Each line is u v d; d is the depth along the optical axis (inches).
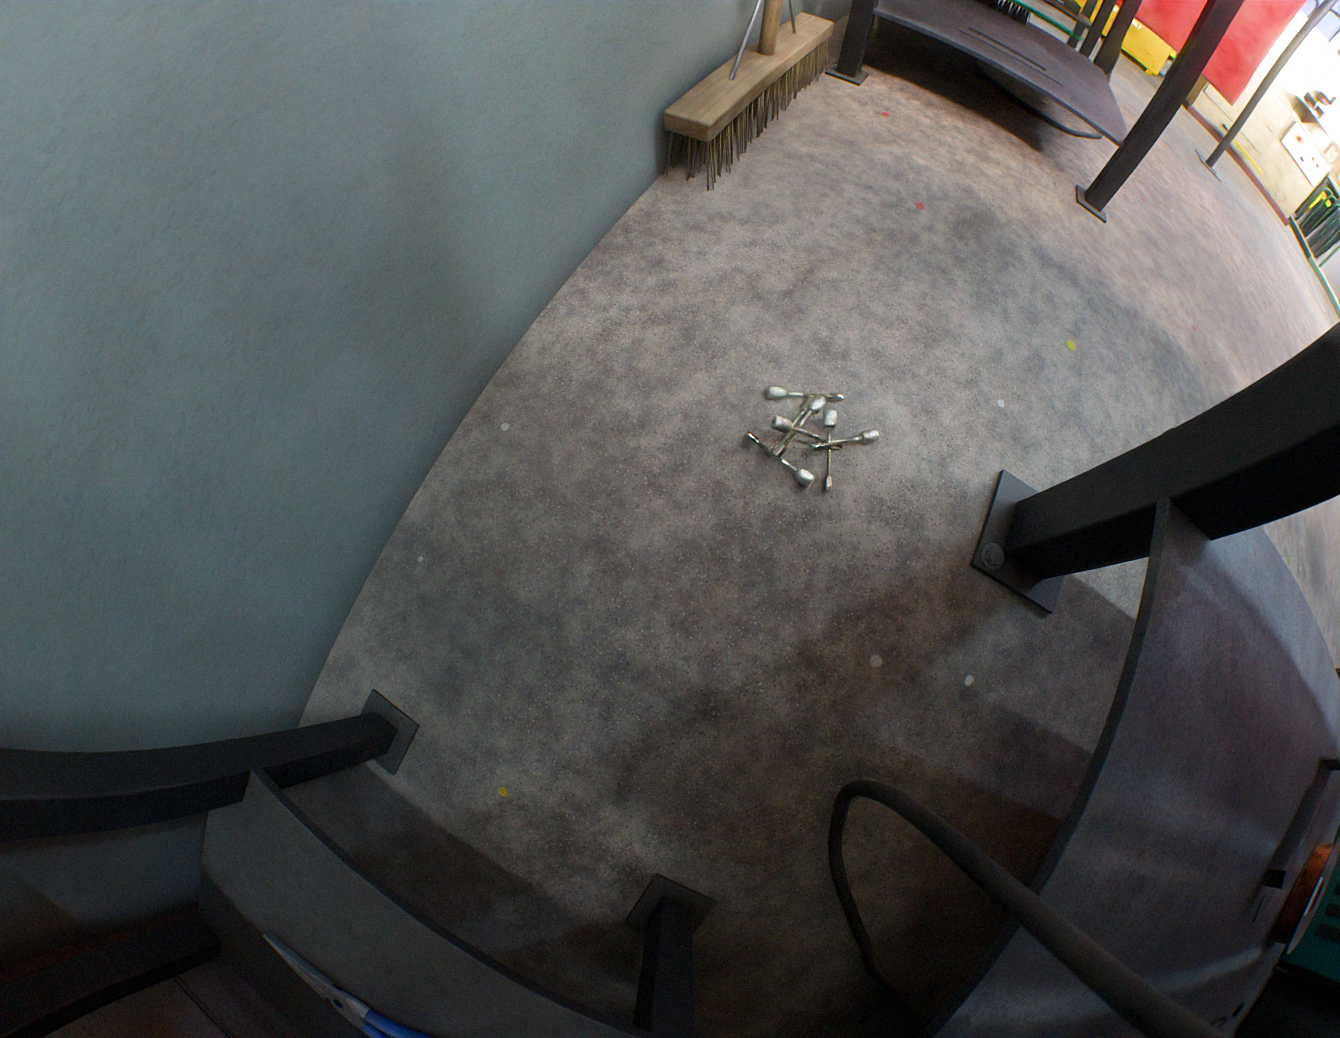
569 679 15.63
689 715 15.37
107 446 5.12
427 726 15.16
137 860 5.88
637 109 15.89
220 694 10.47
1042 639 15.77
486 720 15.26
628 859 14.19
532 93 11.06
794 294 19.07
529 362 18.32
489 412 17.84
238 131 4.67
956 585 16.30
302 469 11.29
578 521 16.86
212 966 6.43
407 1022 6.38
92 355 3.99
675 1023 7.55
